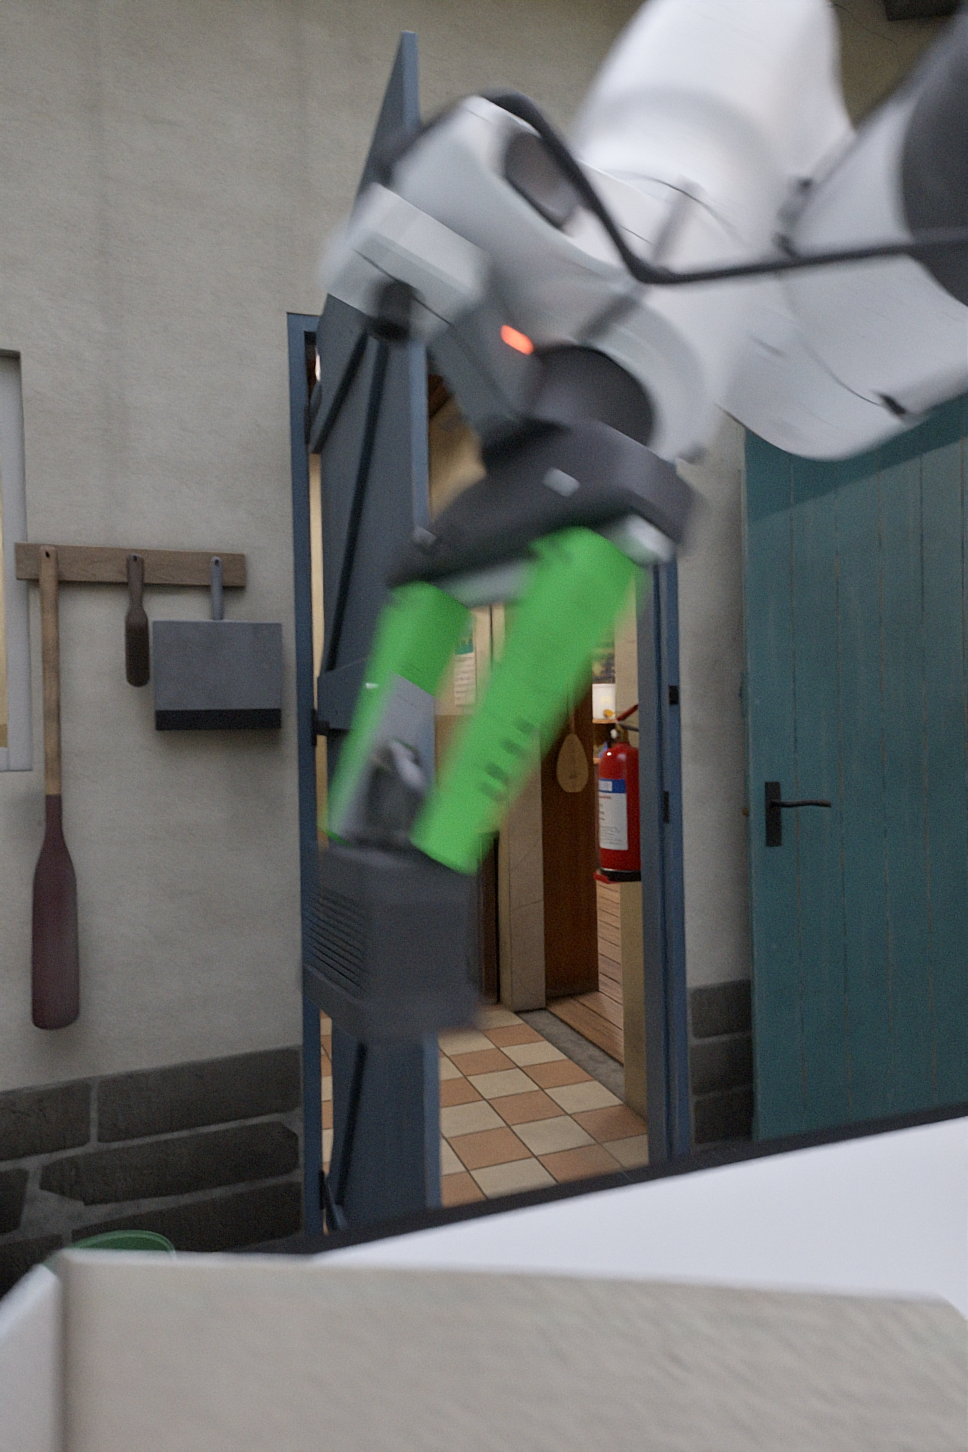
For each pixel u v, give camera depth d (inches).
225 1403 12.81
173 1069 71.98
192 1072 72.47
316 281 76.31
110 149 70.85
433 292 10.65
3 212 68.24
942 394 13.37
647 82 12.12
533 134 10.48
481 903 151.62
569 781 152.63
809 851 84.89
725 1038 90.26
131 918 70.97
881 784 87.37
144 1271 13.03
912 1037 88.30
